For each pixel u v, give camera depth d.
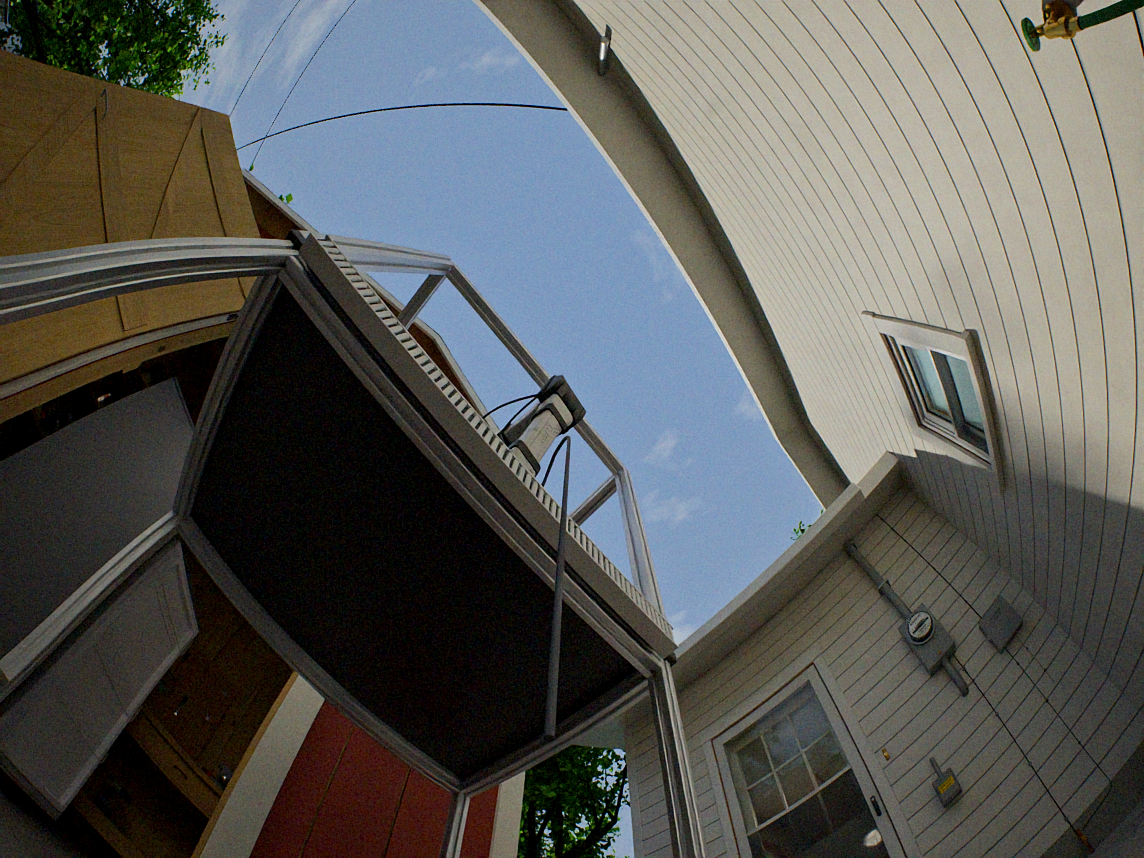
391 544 0.588
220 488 0.569
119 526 0.749
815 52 0.889
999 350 0.939
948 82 0.530
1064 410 0.685
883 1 0.519
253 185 1.720
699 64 1.473
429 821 0.867
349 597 0.621
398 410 0.501
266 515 0.580
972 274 0.898
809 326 2.566
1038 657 1.033
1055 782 0.583
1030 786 0.693
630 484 1.263
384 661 0.661
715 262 3.177
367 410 0.528
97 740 0.613
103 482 0.713
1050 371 0.701
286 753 0.684
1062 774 0.571
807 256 1.959
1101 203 0.273
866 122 0.934
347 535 0.586
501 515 0.535
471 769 0.752
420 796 0.905
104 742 0.648
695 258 3.117
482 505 0.535
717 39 1.233
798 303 2.487
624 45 1.824
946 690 1.471
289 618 0.644
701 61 1.443
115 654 0.831
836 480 4.350
